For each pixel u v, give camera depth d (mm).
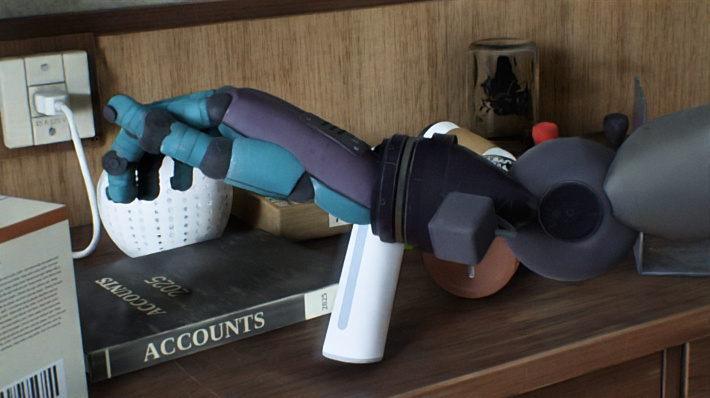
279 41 1171
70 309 696
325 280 854
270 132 593
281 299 820
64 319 693
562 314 827
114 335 765
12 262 652
